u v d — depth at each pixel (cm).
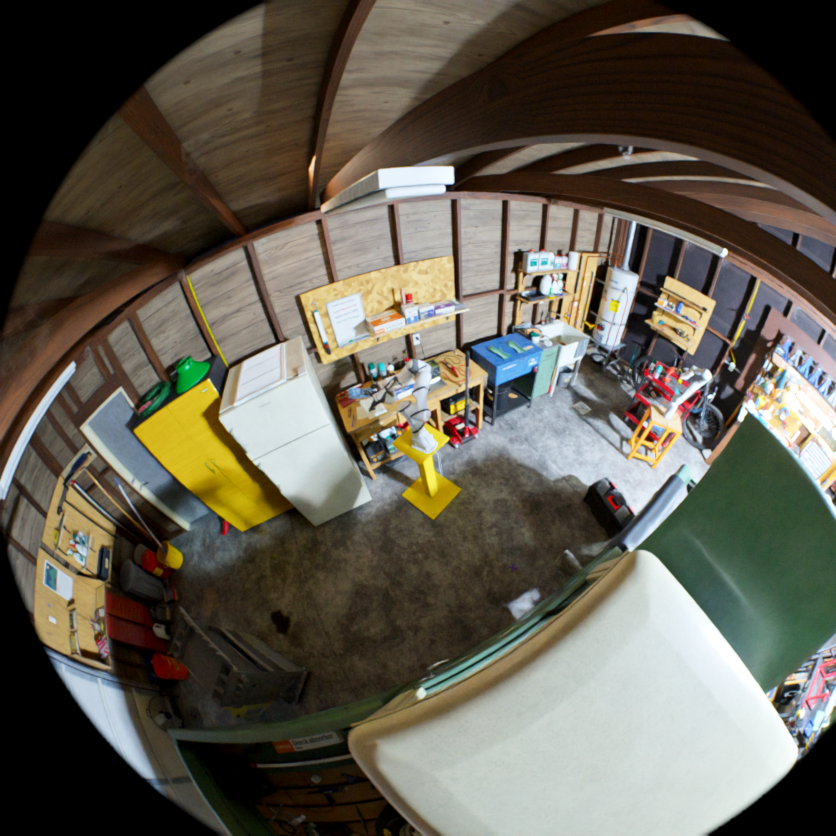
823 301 28.1
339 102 46.6
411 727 39.1
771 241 39.2
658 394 311.7
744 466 85.7
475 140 23.8
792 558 53.6
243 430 145.2
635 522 140.0
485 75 14.0
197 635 86.5
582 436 330.8
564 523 253.5
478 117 20.4
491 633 186.2
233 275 140.4
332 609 195.4
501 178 142.9
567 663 49.4
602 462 302.1
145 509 173.0
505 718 40.3
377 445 276.5
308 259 171.4
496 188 152.5
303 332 210.1
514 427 343.5
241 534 236.0
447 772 28.7
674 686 36.5
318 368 241.5
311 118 50.6
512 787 24.2
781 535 62.4
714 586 84.0
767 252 43.7
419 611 200.1
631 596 59.5
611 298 349.3
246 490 210.1
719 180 92.8
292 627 177.2
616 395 386.0
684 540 103.2
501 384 323.9
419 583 217.8
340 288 196.3
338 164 106.0
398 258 210.0
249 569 209.7
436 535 250.1
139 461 150.3
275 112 35.6
